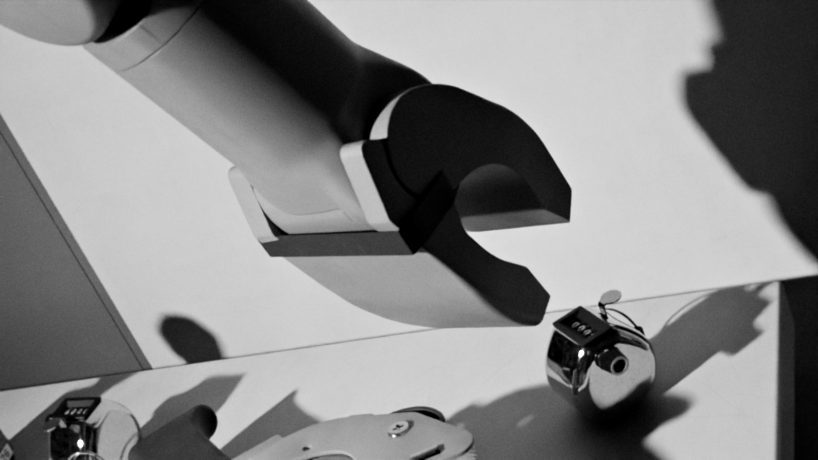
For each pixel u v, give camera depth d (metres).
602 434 0.576
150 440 0.649
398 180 0.439
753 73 0.620
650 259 0.701
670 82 0.636
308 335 0.809
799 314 0.695
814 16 0.595
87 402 0.684
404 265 0.463
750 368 0.576
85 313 0.862
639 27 0.623
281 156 0.436
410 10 0.653
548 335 0.659
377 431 0.542
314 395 0.695
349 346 0.725
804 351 0.709
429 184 0.448
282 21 0.418
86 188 0.788
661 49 0.627
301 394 0.701
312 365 0.723
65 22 0.388
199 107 0.420
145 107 0.738
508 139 0.481
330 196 0.446
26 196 0.813
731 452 0.535
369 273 0.482
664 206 0.679
